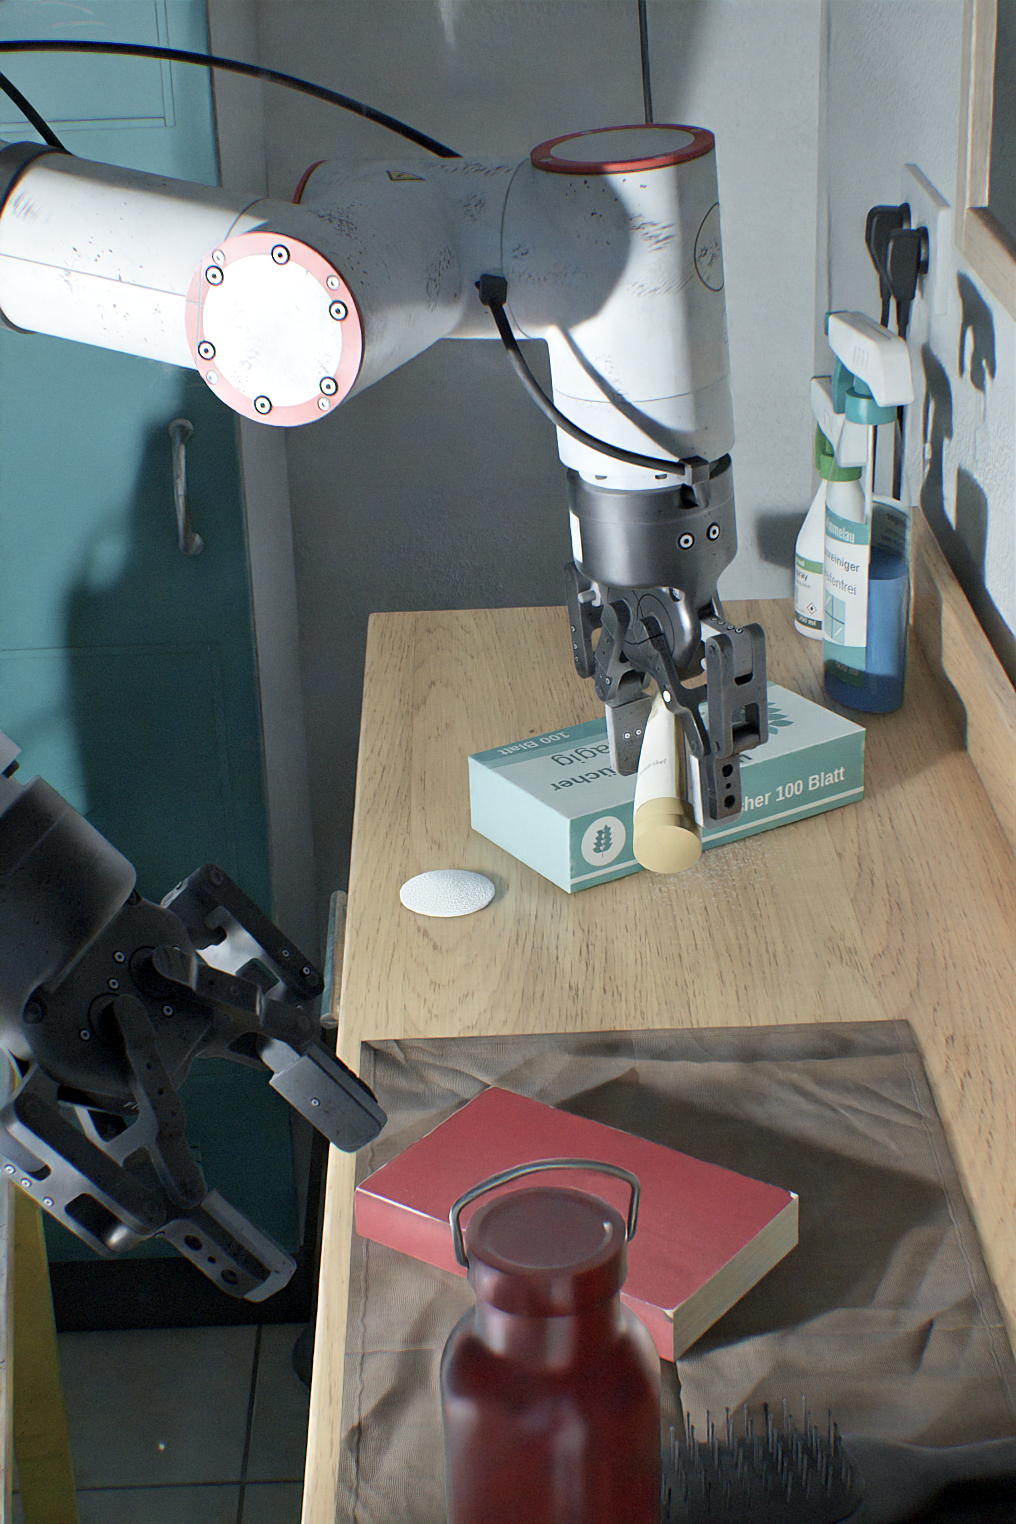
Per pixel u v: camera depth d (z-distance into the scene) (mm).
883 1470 1035
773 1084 1340
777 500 2746
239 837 2318
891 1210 1233
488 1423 830
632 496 1137
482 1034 1399
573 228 1092
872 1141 1288
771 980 1443
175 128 2061
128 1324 2568
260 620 2301
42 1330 1709
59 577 2214
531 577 2775
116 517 2193
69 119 2056
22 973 794
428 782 1698
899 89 2094
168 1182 802
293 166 2591
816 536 1876
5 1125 779
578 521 1163
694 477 1125
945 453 1950
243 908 878
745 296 2655
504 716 1794
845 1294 1174
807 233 2630
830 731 1626
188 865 2329
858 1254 1202
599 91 2567
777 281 2649
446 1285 1189
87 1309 2560
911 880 1549
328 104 2566
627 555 1150
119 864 821
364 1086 880
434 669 1876
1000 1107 1316
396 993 1443
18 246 1078
